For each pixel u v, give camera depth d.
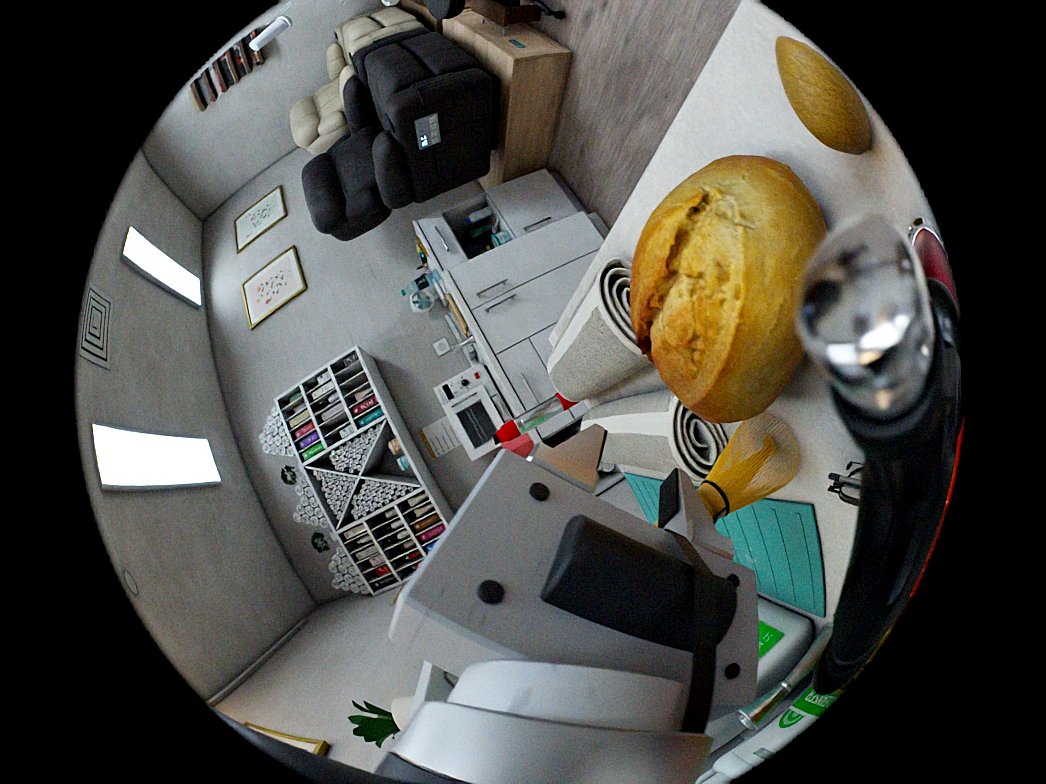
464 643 0.067
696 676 0.052
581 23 0.923
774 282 0.098
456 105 1.177
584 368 0.391
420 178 1.531
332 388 1.855
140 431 0.939
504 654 0.064
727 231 0.103
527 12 0.998
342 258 2.253
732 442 0.209
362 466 1.789
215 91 0.968
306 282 2.209
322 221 1.609
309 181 1.576
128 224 0.824
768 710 0.123
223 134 1.538
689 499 0.148
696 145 0.150
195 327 1.880
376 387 1.869
